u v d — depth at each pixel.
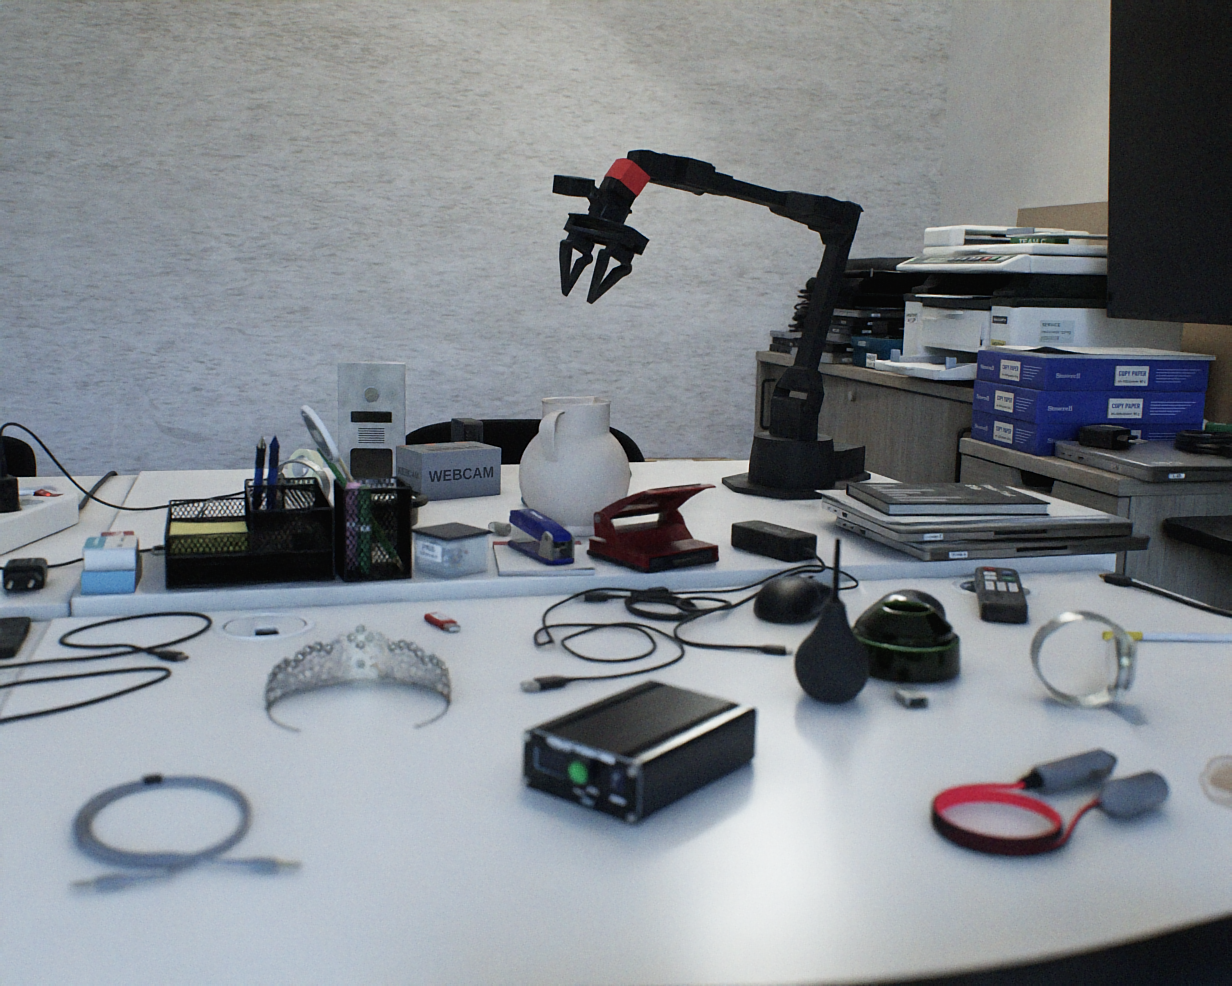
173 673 1.057
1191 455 1.858
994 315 2.282
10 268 2.923
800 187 3.351
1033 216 2.995
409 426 3.196
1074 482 1.872
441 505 1.750
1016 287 2.264
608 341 3.287
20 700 0.983
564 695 1.025
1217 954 0.493
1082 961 0.482
